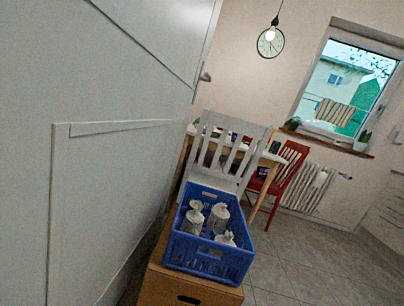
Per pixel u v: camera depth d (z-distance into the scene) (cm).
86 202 29.0
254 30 154.7
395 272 153.5
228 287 57.9
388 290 128.2
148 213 72.4
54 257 25.3
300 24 150.8
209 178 117.8
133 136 37.4
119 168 36.0
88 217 31.0
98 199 32.2
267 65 161.8
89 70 21.0
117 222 44.2
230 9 151.7
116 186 37.3
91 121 24.0
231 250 53.4
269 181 121.9
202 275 57.1
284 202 185.8
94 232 34.7
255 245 132.1
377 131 175.3
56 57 16.8
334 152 179.8
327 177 178.1
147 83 35.7
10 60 13.6
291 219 192.3
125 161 37.6
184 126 85.1
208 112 87.7
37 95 16.3
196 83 79.6
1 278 18.8
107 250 43.9
